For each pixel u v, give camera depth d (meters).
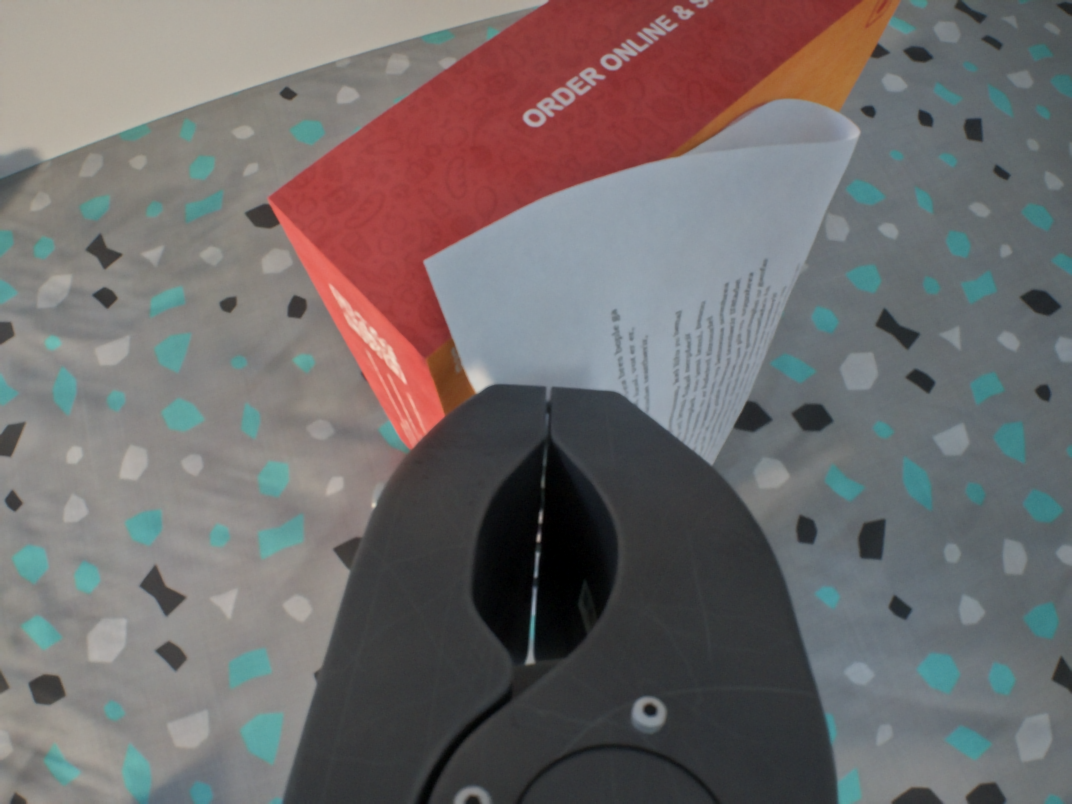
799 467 0.367
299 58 0.443
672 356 0.190
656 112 0.179
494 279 0.148
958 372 0.385
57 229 0.415
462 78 0.182
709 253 0.181
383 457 0.368
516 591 0.144
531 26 0.189
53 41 0.359
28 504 0.358
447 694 0.082
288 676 0.333
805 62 0.198
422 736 0.078
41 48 0.360
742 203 0.178
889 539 0.355
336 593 0.346
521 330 0.155
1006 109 0.450
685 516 0.109
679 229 0.171
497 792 0.073
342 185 0.171
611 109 0.179
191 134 0.437
